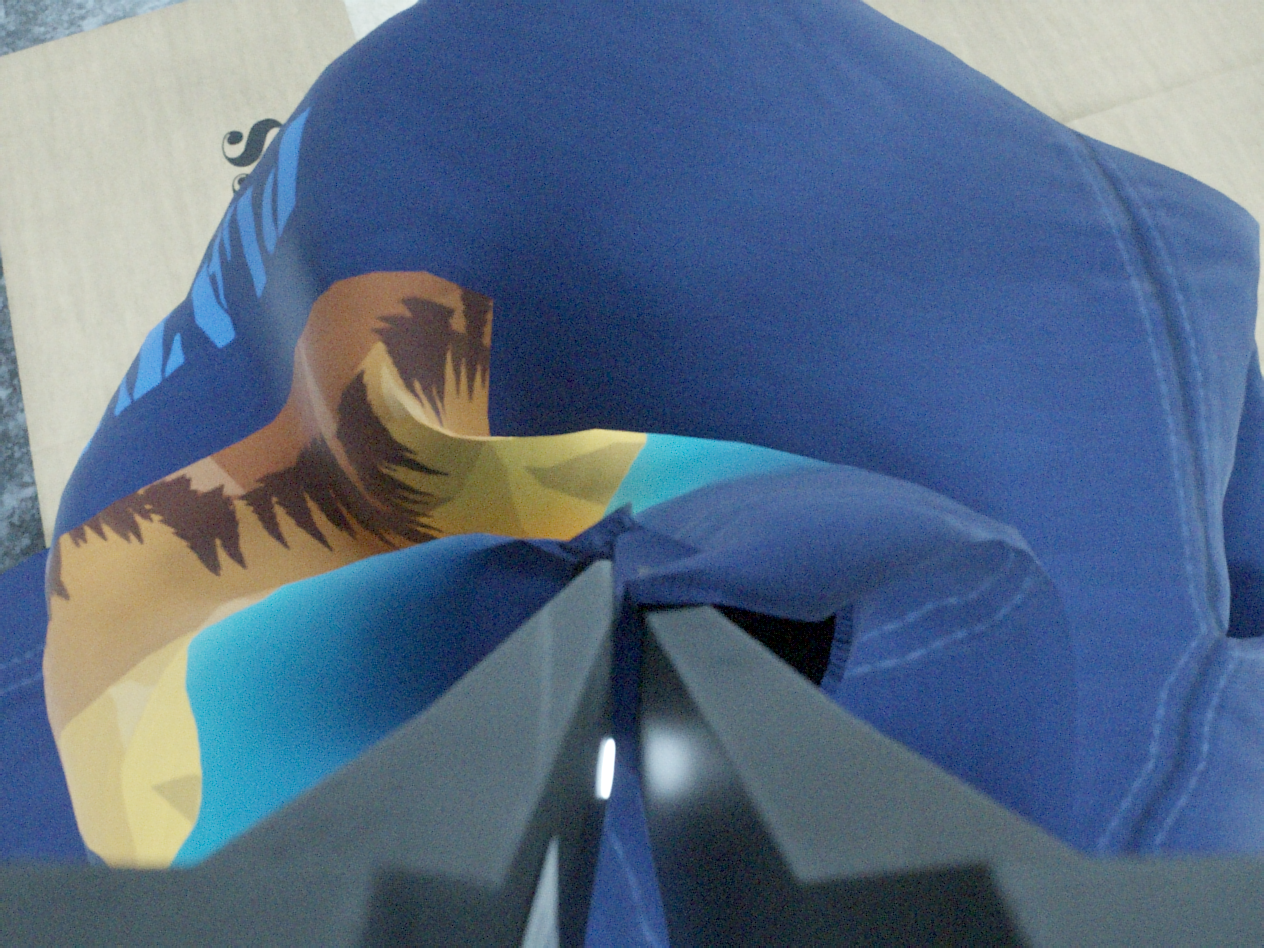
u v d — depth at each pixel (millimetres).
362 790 62
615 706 102
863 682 145
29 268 232
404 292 150
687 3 178
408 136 156
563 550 114
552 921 69
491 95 161
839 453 165
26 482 219
